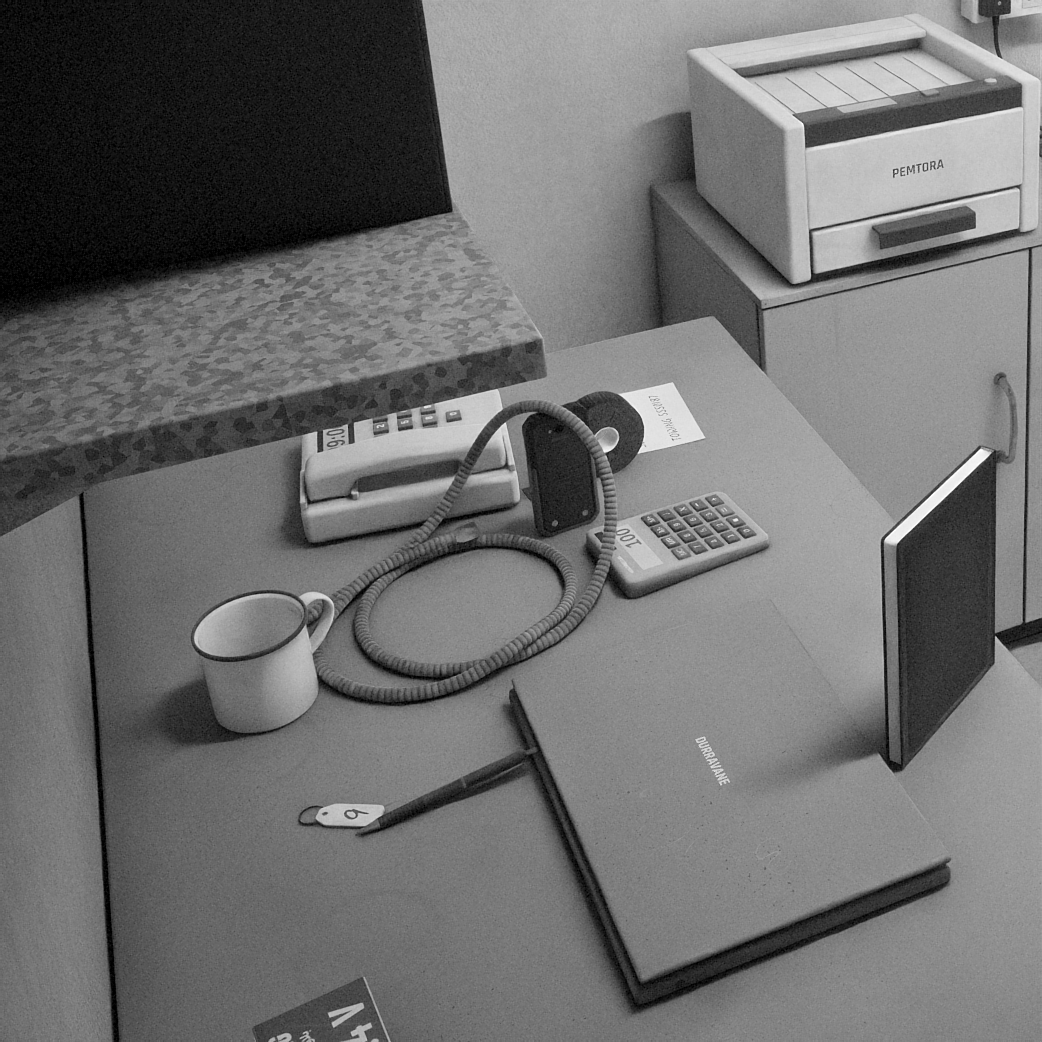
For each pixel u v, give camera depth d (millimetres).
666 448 1673
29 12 680
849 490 1594
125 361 661
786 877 1111
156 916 1124
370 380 646
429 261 744
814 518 1551
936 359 2216
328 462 1520
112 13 694
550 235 2372
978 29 2569
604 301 2453
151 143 721
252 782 1241
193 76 719
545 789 1228
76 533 1516
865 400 2187
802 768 1207
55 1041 844
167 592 1464
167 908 1130
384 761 1260
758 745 1230
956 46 2265
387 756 1265
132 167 721
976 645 1309
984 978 1063
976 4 2496
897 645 1192
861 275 2110
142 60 707
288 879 1152
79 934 1001
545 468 1500
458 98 2234
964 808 1202
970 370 2250
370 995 1007
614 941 1078
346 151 762
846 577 1465
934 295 2173
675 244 2352
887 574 1170
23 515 723
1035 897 1124
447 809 1211
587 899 1130
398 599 1448
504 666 1357
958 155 2109
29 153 700
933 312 2183
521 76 2262
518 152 2302
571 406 1496
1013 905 1118
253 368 653
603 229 2407
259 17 722
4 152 696
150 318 696
